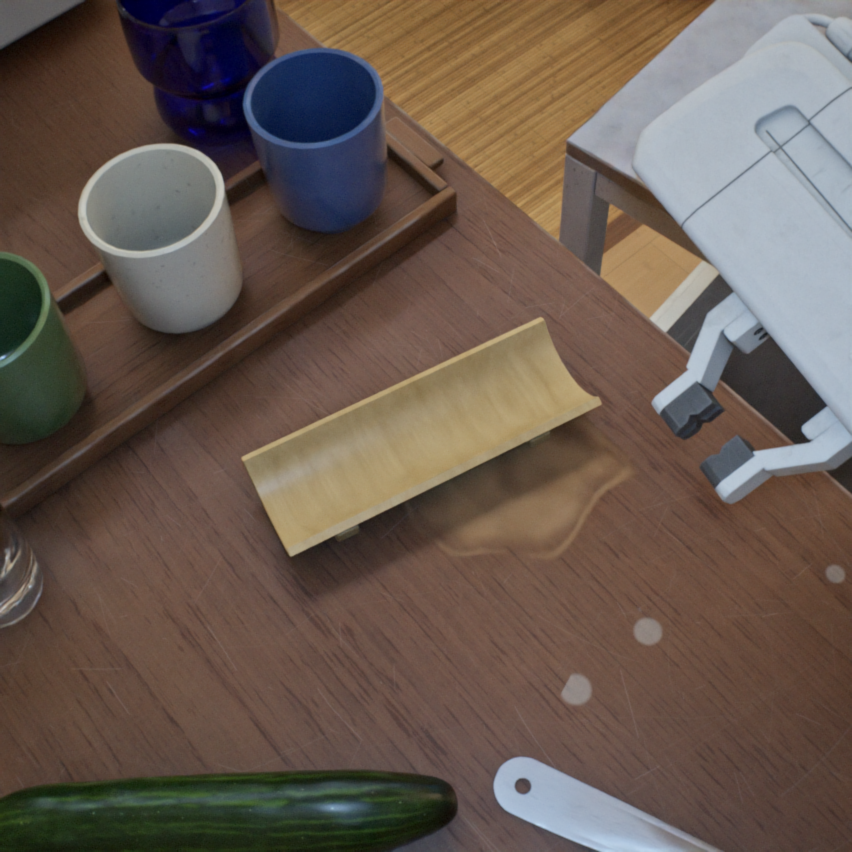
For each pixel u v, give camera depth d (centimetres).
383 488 53.9
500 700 50.0
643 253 165.7
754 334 38.3
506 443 53.4
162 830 44.6
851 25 38.0
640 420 56.5
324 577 53.3
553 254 61.8
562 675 50.4
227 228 54.8
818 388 35.7
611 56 186.1
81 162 67.1
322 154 55.2
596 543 53.4
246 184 64.0
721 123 38.4
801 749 48.2
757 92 38.0
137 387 58.3
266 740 49.7
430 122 180.6
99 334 60.1
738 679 49.9
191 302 55.9
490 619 51.9
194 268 53.9
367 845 44.7
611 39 187.9
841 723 48.6
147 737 50.0
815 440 36.1
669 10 190.9
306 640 51.8
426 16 193.1
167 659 51.7
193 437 57.4
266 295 60.7
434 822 45.6
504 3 193.5
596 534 53.7
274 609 52.7
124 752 49.7
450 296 60.8
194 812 44.5
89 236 52.8
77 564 54.3
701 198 38.4
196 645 52.0
